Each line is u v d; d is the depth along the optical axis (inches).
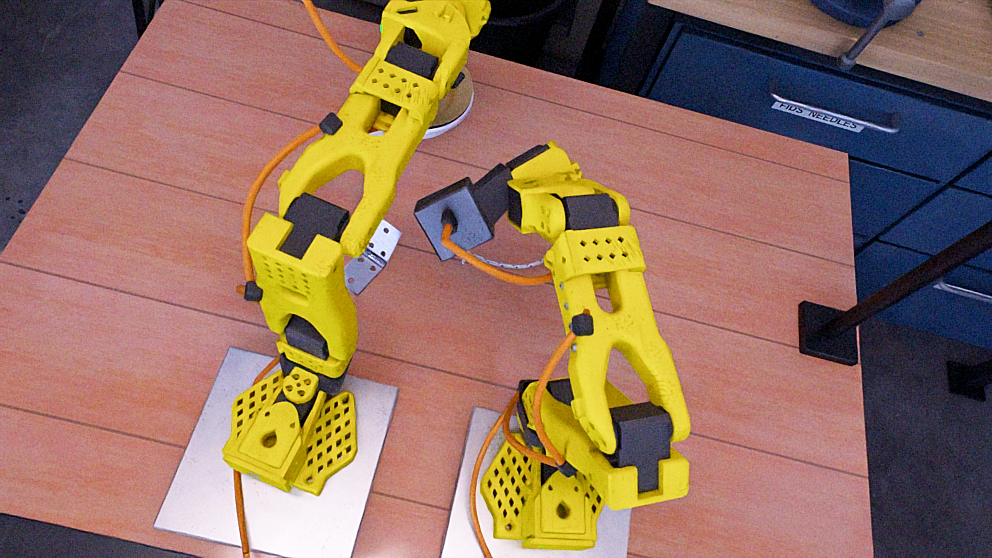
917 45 36.19
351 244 15.40
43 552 20.49
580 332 15.03
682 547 23.49
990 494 64.23
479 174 29.15
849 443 26.30
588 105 31.95
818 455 25.86
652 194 30.20
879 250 52.82
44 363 22.79
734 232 29.99
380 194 15.94
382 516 22.35
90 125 27.13
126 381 22.95
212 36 30.13
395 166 16.45
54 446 21.71
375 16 78.79
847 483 25.54
